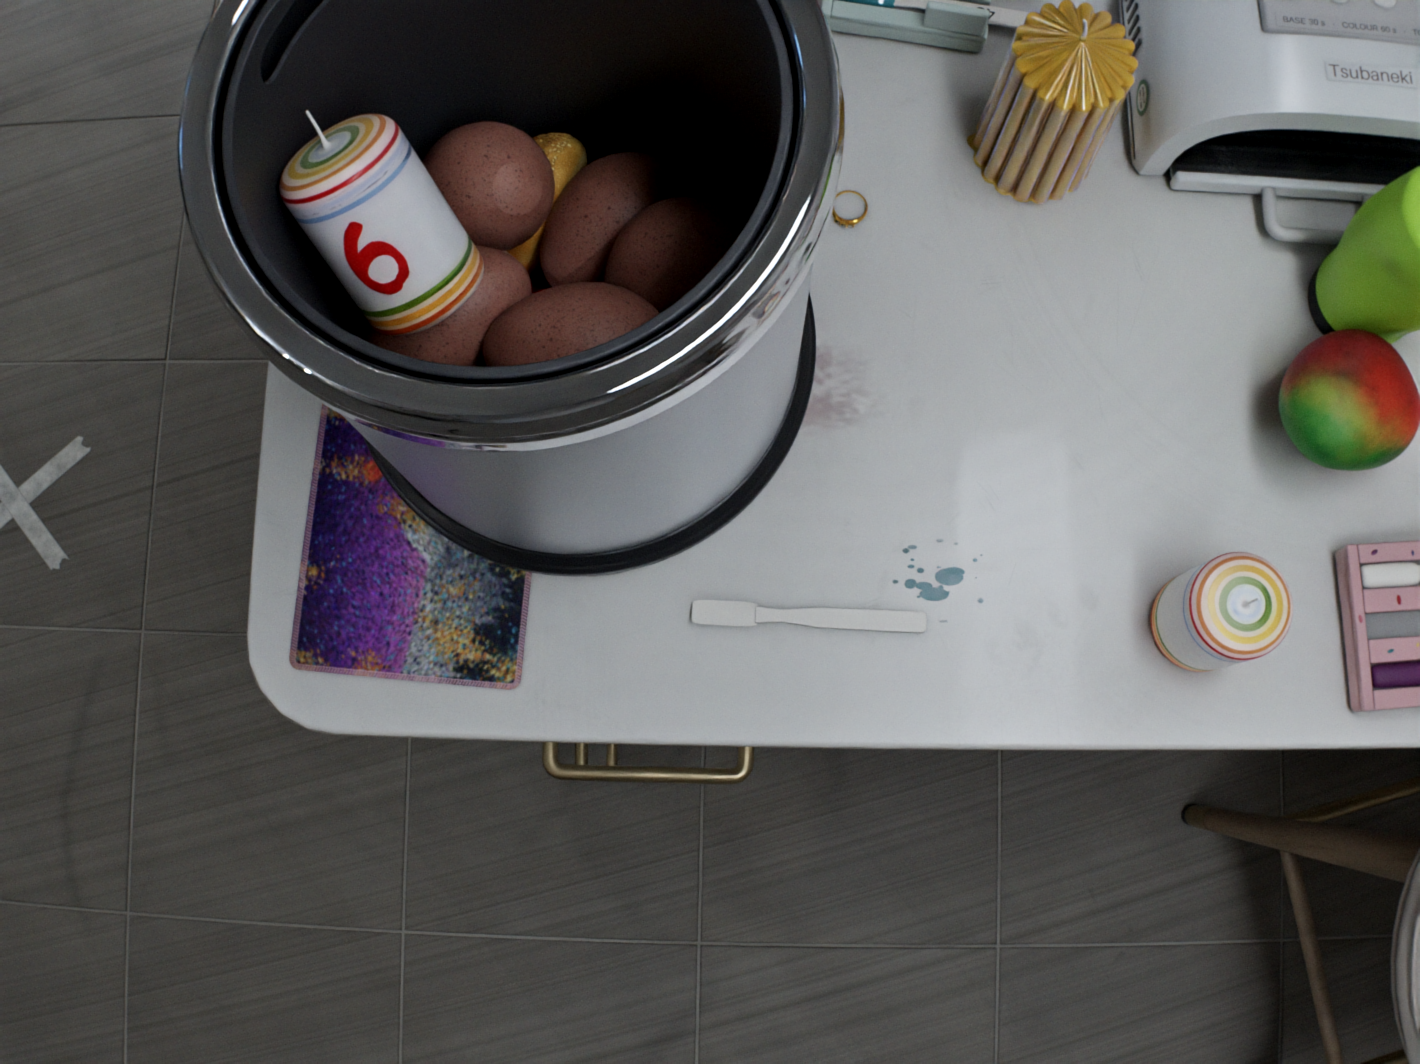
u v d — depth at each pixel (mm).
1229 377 763
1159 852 1458
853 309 773
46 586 1525
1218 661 683
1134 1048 1423
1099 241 778
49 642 1513
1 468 1548
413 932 1458
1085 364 765
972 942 1446
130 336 1573
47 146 1618
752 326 481
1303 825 1209
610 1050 1432
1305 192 768
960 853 1462
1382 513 749
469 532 735
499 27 613
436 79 632
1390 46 692
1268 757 1473
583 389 466
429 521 743
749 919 1454
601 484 584
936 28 777
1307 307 770
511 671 740
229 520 1534
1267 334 767
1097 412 761
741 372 542
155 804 1482
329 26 541
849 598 746
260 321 471
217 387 1561
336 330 475
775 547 751
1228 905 1447
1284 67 692
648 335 475
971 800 1471
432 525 743
